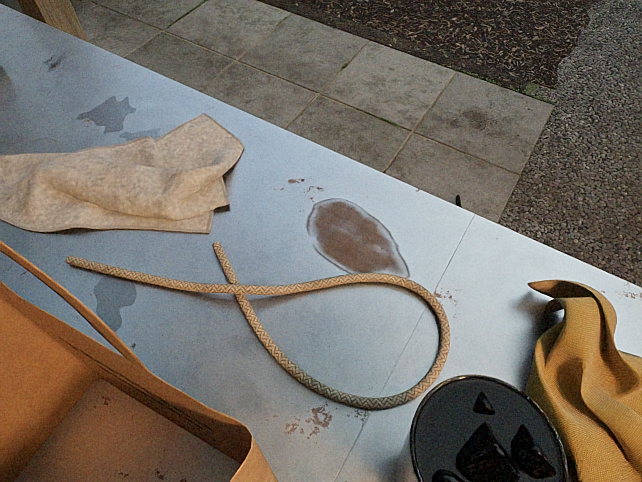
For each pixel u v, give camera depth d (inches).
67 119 24.69
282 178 22.45
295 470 15.12
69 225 20.24
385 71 83.68
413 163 70.57
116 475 14.98
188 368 17.03
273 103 78.22
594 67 85.10
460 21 93.52
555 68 84.78
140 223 20.68
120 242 20.20
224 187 21.49
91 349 9.82
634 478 14.71
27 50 28.21
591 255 61.33
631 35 91.26
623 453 15.07
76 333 8.75
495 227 20.90
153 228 20.53
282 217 21.09
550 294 18.60
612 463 14.55
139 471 15.06
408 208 21.47
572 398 16.31
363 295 18.84
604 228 63.91
